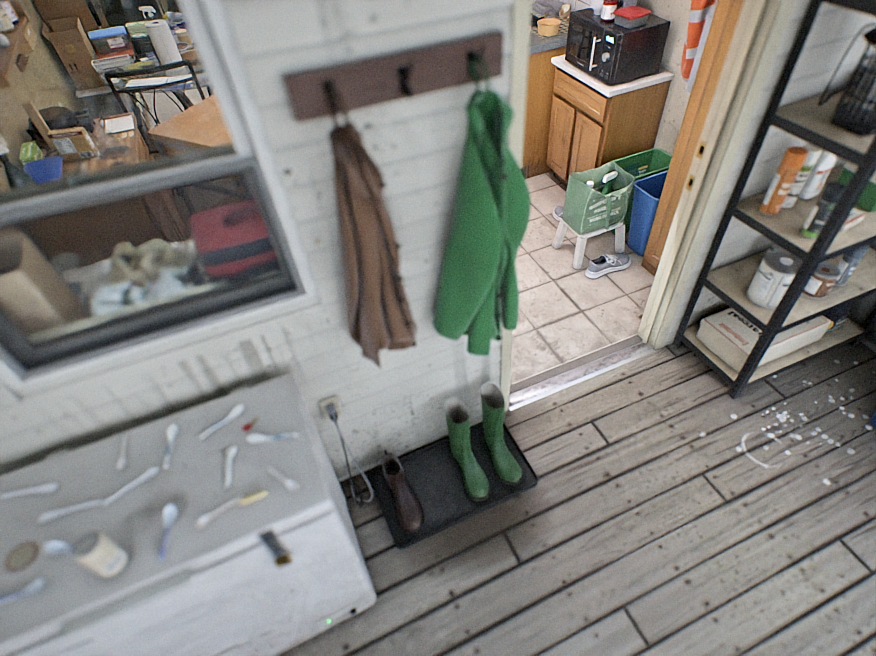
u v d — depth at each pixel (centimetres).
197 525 132.0
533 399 257.0
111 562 121.9
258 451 146.1
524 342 283.8
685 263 234.1
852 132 174.2
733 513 215.2
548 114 370.5
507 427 246.7
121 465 145.2
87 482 142.4
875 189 202.6
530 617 191.9
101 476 143.4
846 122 174.6
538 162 394.5
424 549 209.8
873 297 260.5
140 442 150.1
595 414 249.9
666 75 308.5
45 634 120.1
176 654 152.6
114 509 136.7
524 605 194.6
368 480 231.4
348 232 132.3
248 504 135.5
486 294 167.2
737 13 214.3
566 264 327.8
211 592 138.8
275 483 139.2
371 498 218.3
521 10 128.5
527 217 162.9
